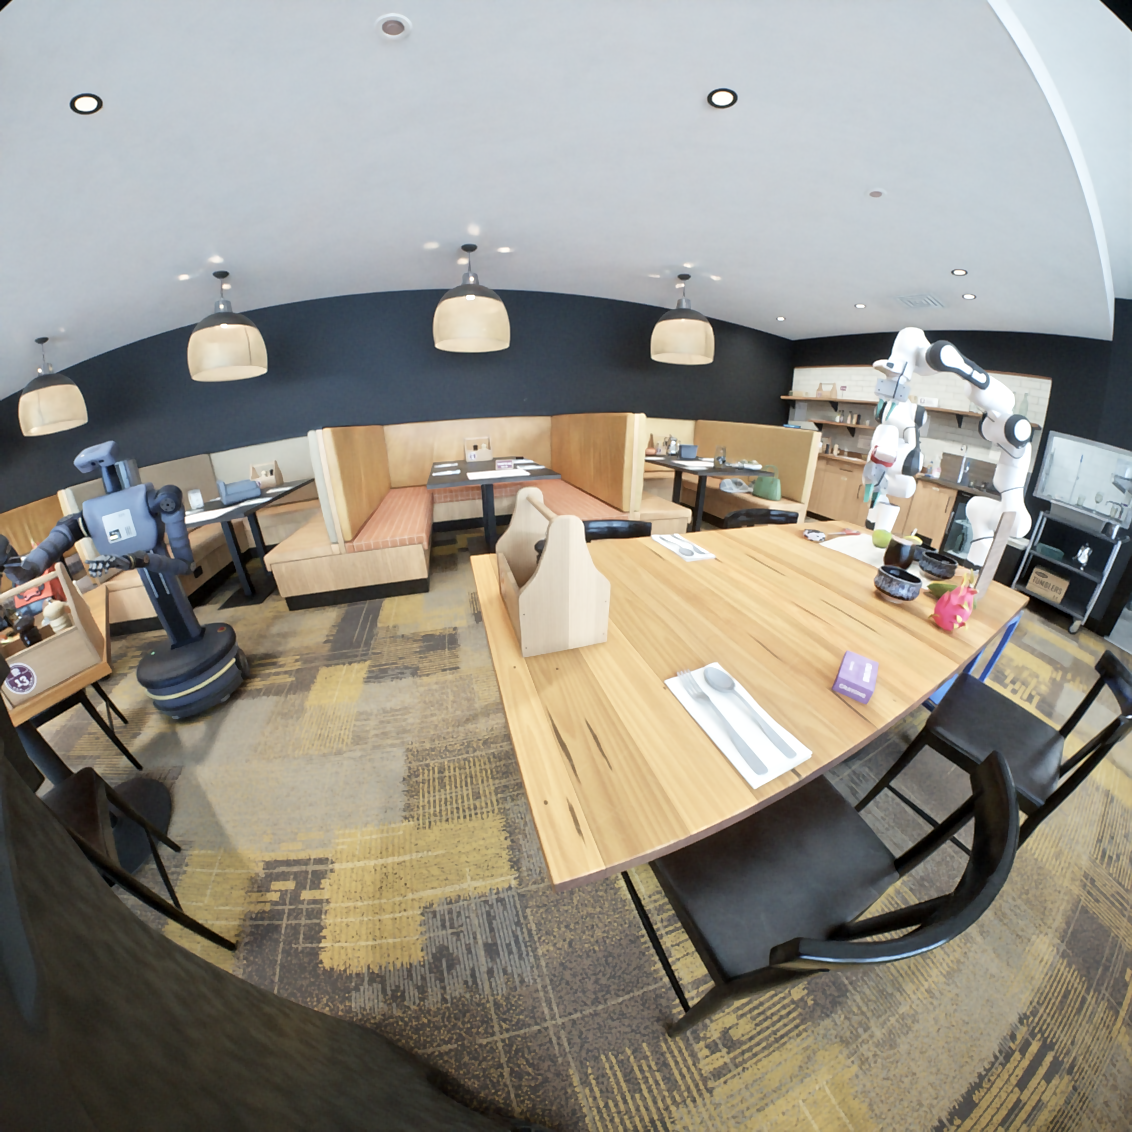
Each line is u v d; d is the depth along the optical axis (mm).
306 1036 210
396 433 3467
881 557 998
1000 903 456
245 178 904
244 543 2974
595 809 341
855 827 488
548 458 4071
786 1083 306
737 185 1291
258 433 3071
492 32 480
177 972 140
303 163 954
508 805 1036
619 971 598
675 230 1909
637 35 487
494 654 592
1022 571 2135
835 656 551
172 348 2353
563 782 373
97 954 75
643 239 2092
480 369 3523
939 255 1268
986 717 633
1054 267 727
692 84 677
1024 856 530
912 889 612
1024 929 354
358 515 2274
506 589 686
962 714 665
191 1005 114
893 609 687
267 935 577
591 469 2986
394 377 3302
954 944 431
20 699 323
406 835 918
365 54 478
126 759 935
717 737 416
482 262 2507
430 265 2454
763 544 1090
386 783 1082
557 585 543
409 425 3478
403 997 521
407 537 2183
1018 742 532
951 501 2476
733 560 963
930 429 2846
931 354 699
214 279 1731
